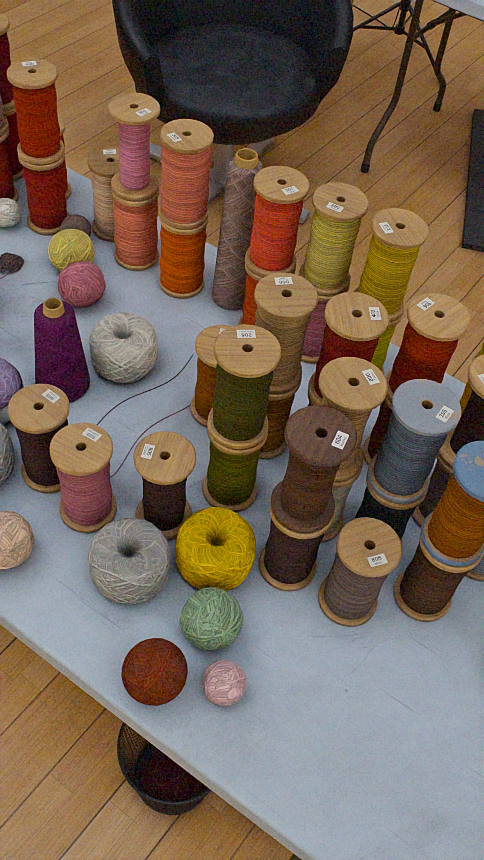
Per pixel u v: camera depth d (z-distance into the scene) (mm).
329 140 3077
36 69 1319
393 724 1033
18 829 1593
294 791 975
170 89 2386
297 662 1073
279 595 1128
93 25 3455
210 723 1016
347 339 1032
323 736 1017
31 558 1131
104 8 3551
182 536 1091
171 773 1593
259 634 1092
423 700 1055
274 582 1128
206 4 2596
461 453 919
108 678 1039
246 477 1149
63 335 1194
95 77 3211
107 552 1063
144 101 1287
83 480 1069
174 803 1461
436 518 985
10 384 1219
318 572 1154
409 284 2631
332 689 1054
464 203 2913
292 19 2585
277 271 1281
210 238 2686
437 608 1104
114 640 1070
